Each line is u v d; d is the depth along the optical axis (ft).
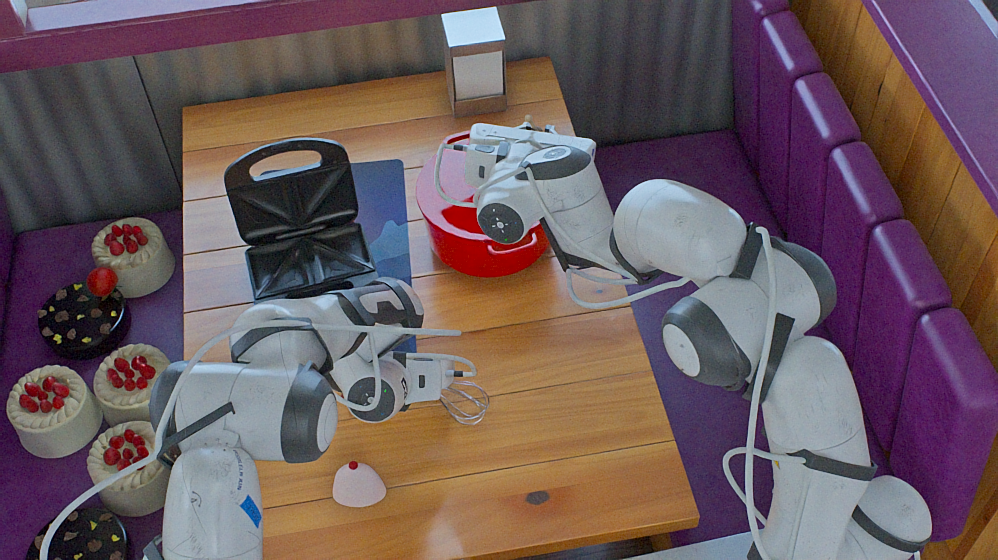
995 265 5.912
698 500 6.853
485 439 6.080
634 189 4.624
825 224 6.941
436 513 5.812
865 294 6.482
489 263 6.576
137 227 7.921
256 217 6.701
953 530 6.465
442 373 5.977
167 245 8.149
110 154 8.153
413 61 7.980
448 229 6.432
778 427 4.178
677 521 5.744
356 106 7.803
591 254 4.943
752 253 4.280
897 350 6.161
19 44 7.272
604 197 5.287
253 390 4.151
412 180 7.332
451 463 5.995
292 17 7.465
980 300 6.120
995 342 6.033
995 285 5.943
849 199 6.316
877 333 6.446
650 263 4.525
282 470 6.006
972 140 5.878
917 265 5.875
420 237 7.016
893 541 4.391
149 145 8.184
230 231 7.108
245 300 6.750
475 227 6.430
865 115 7.172
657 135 8.984
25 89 7.604
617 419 6.129
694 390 7.354
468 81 7.478
